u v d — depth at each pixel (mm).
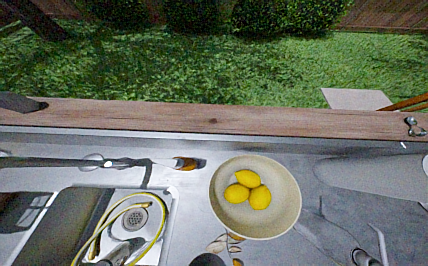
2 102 309
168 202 463
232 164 366
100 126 338
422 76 2972
